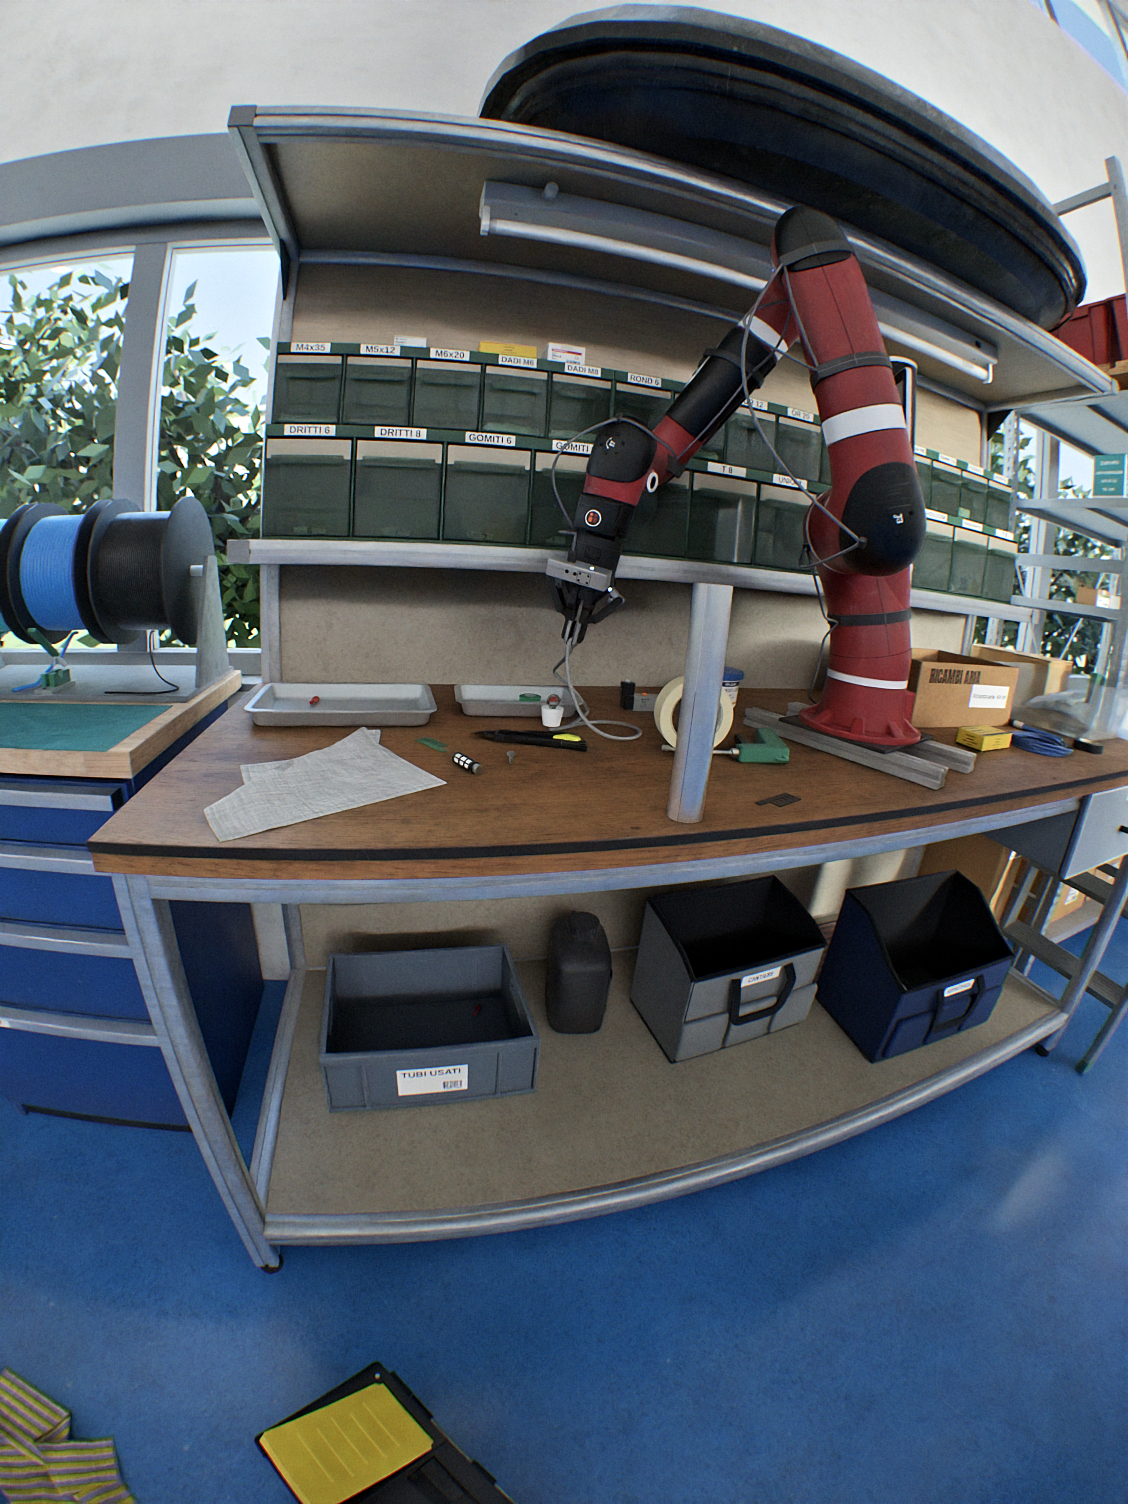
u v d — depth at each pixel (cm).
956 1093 101.6
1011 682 105.8
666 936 110.6
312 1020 112.0
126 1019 79.2
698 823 58.1
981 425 134.6
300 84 92.2
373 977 115.1
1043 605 142.0
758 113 54.7
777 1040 110.5
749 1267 70.2
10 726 70.7
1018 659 135.1
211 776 61.9
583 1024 113.3
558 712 91.2
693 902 122.6
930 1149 88.1
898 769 73.4
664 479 87.5
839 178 61.6
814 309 57.4
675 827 57.0
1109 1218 56.7
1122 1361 29.0
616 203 77.8
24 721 73.7
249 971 126.3
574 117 60.7
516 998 110.5
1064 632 562.0
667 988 109.0
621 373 101.3
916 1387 41.5
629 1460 39.6
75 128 82.2
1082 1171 69.9
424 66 96.5
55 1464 22.9
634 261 97.1
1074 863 78.4
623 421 75.5
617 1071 104.0
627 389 102.2
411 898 53.6
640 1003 120.1
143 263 103.3
